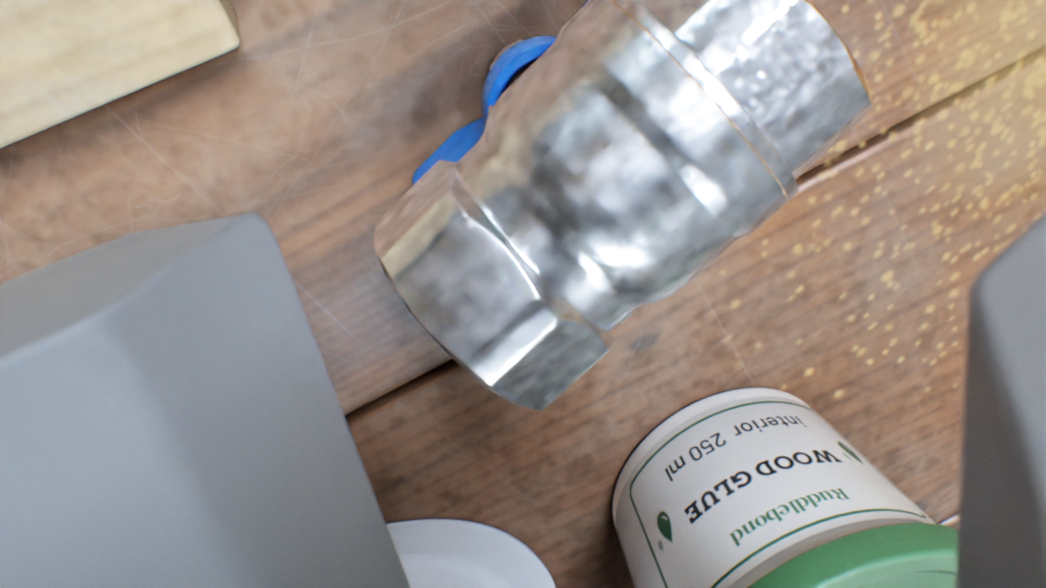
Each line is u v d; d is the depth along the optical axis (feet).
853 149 0.740
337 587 0.281
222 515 0.221
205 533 0.214
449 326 0.437
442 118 0.623
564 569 0.902
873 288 0.814
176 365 0.210
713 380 0.821
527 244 0.430
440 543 0.831
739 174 0.416
